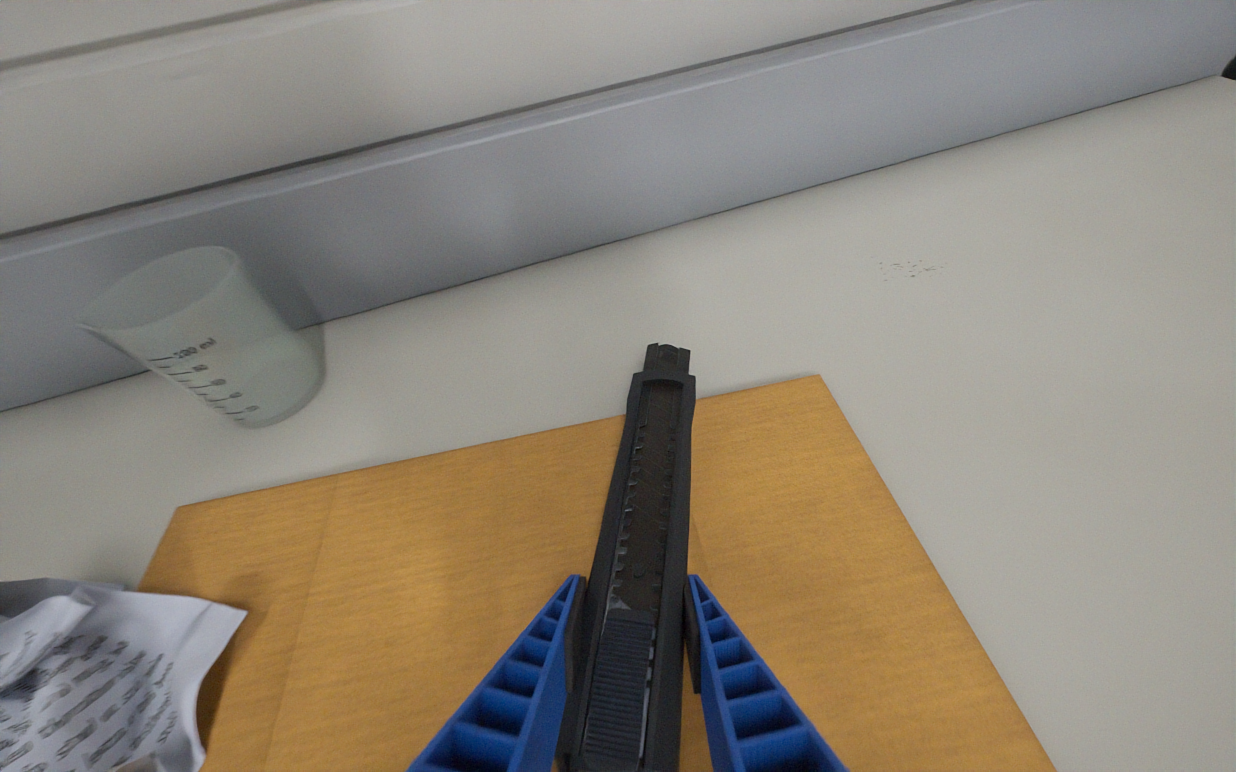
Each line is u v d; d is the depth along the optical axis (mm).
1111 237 254
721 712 87
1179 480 169
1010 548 161
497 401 232
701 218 313
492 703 94
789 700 90
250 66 219
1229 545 154
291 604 174
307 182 233
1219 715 128
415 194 250
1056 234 260
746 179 301
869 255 268
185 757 147
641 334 250
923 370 213
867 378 214
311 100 234
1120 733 128
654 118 257
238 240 242
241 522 200
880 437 194
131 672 161
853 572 158
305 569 183
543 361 246
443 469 205
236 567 187
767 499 178
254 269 254
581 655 133
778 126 281
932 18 273
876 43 263
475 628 161
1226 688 132
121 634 166
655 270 283
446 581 173
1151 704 131
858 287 253
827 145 300
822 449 189
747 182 303
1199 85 345
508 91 255
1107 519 164
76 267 230
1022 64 298
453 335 268
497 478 198
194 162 239
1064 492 171
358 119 245
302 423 238
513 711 92
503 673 104
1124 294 227
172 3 198
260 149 243
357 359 264
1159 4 295
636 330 252
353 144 253
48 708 133
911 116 302
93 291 240
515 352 253
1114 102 342
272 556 188
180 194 248
